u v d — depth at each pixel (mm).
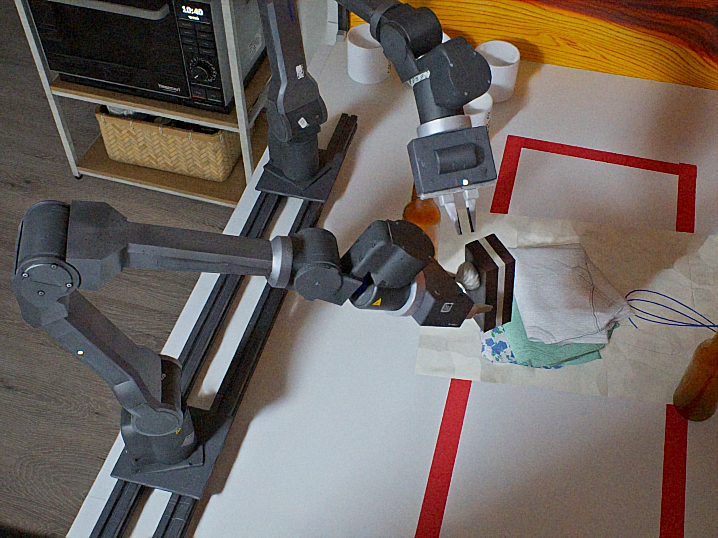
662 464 1212
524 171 1598
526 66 1804
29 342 2265
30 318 918
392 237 932
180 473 1164
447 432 1245
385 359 1328
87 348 970
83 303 962
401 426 1252
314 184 1524
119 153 2592
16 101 2908
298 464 1213
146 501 1177
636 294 1409
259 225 1469
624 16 1689
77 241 856
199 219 2552
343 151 1601
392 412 1267
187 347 1305
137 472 1165
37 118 2851
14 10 3257
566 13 1716
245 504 1174
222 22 2121
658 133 1667
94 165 2621
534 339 1323
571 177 1588
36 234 856
